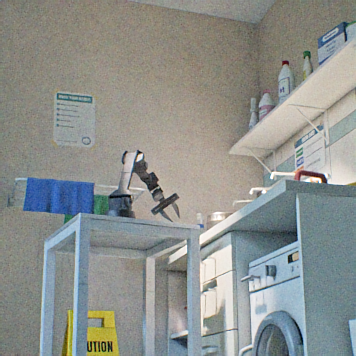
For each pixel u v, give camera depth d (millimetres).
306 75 2971
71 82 3489
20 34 3454
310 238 2041
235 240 2539
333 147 3021
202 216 3437
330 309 2005
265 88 3828
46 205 2896
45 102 3411
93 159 3427
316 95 2950
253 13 3896
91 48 3578
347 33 2605
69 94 3467
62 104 3440
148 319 2856
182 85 3720
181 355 3304
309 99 2989
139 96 3609
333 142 3023
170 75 3709
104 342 2693
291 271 2162
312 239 2043
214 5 3804
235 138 3757
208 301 2725
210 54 3836
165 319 3353
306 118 3056
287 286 2205
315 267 2022
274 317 2187
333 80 2808
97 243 2782
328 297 2013
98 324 3228
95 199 3171
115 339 2721
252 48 3950
